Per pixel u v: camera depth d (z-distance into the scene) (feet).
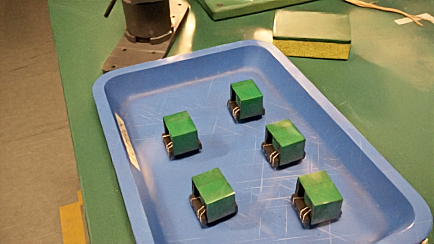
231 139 1.471
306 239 1.170
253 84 1.517
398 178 1.211
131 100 1.644
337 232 1.185
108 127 1.393
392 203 1.196
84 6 2.265
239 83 1.522
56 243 4.030
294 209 1.245
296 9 2.205
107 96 1.540
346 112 1.582
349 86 1.701
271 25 2.084
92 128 1.536
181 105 1.616
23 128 5.262
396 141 1.463
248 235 1.182
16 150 4.975
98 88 1.554
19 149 4.987
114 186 1.331
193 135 1.349
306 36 1.800
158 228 1.166
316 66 1.811
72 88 1.720
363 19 2.112
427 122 1.533
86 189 1.324
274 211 1.241
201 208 1.188
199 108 1.601
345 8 2.203
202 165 1.381
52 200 4.415
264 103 1.618
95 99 1.505
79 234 4.099
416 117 1.554
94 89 1.550
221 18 2.115
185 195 1.290
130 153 1.349
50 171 4.719
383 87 1.693
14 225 4.190
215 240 1.171
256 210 1.244
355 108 1.598
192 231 1.194
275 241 1.166
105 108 1.467
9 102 5.655
